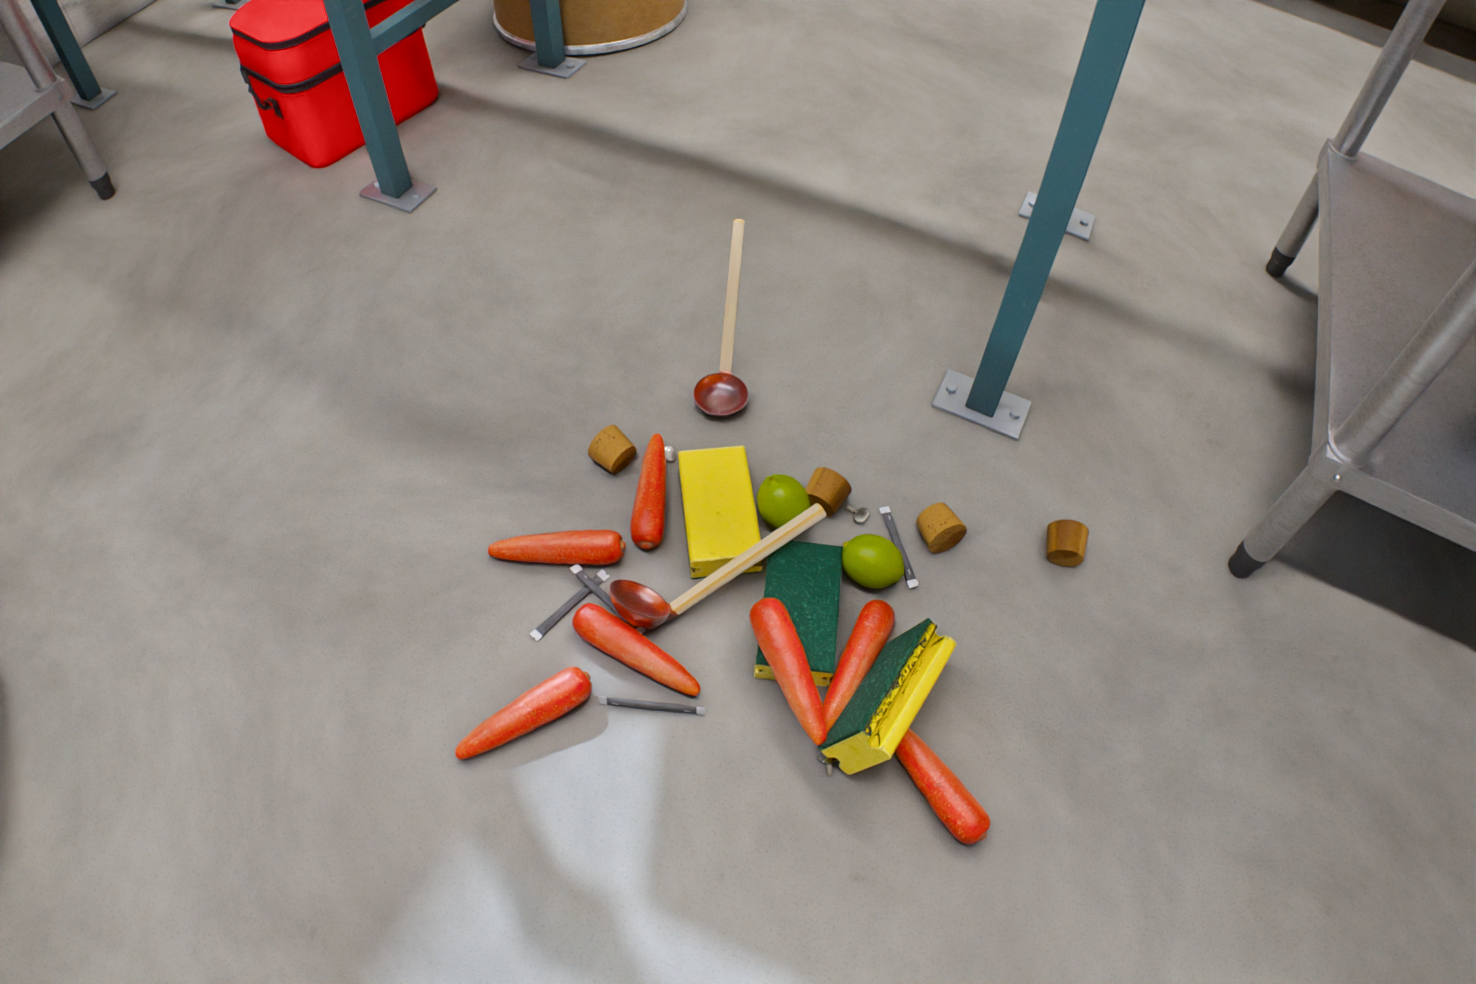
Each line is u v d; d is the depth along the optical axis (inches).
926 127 59.41
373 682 35.90
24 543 39.64
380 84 48.62
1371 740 33.43
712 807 33.01
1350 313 35.28
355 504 41.15
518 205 54.18
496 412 44.39
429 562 39.33
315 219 53.99
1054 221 33.64
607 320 48.11
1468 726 33.45
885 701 31.14
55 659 35.96
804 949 29.83
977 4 71.63
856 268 50.57
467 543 39.92
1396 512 30.42
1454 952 27.92
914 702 31.55
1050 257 35.01
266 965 28.92
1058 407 44.53
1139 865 31.10
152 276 51.35
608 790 33.40
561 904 30.80
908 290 49.52
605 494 41.48
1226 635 36.78
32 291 51.10
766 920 30.48
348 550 39.66
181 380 46.00
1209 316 48.74
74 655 36.12
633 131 58.87
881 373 45.83
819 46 66.11
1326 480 31.34
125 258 52.57
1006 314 38.45
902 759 33.31
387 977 28.97
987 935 29.89
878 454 42.78
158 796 32.54
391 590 38.47
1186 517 40.52
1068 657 36.43
